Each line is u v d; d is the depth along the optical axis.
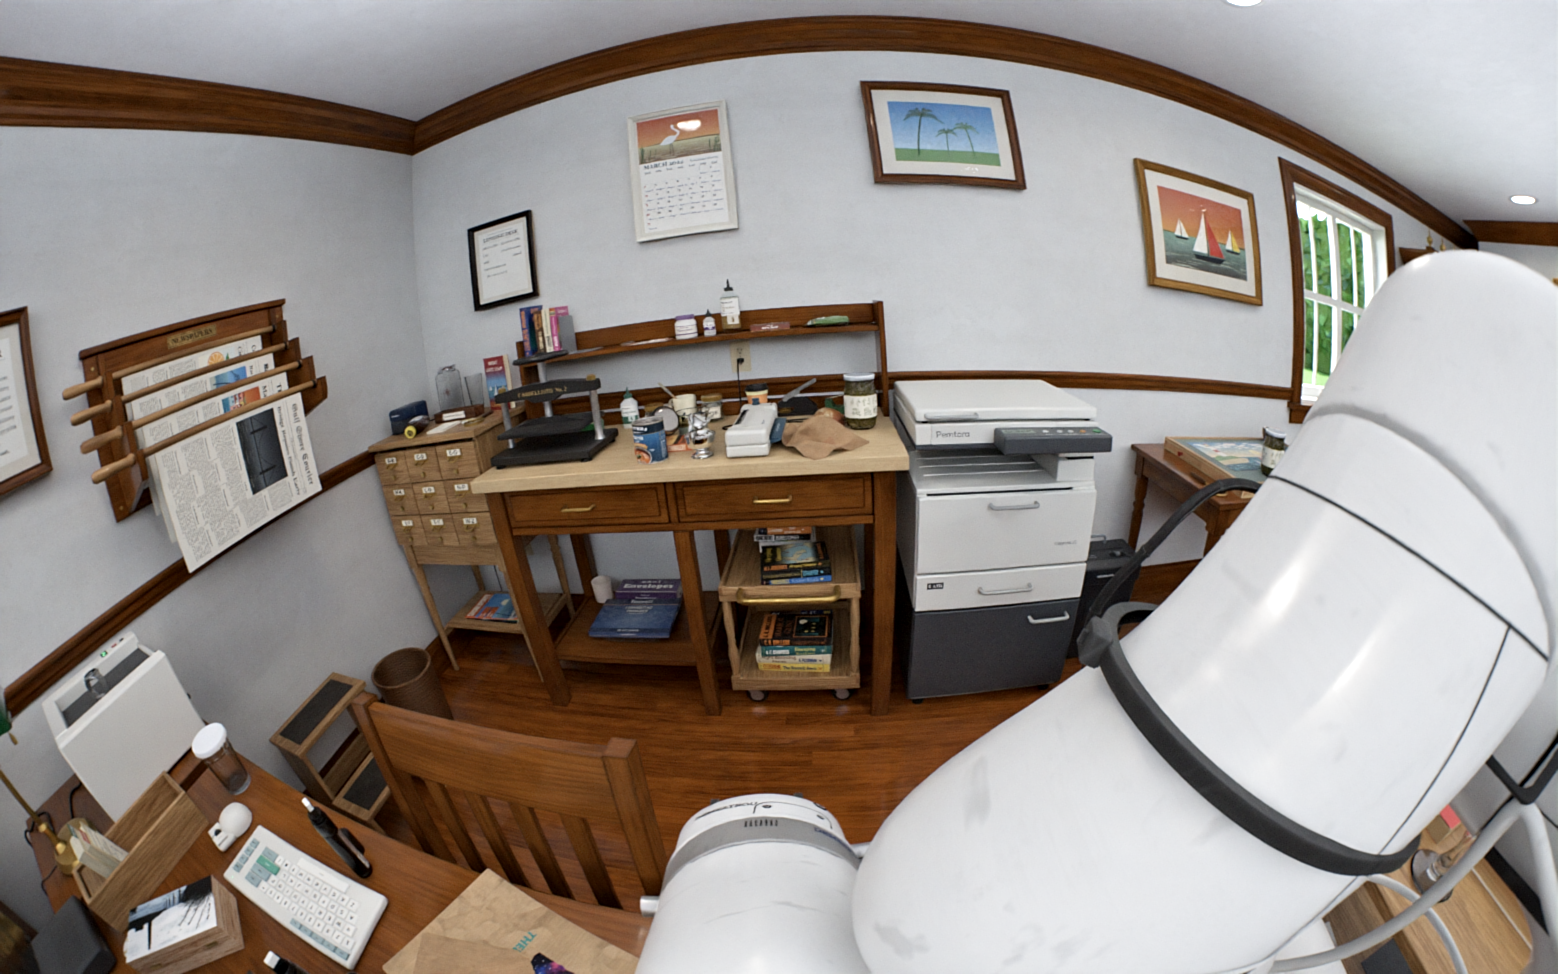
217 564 0.981
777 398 1.956
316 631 1.390
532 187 1.778
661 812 1.415
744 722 1.779
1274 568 0.050
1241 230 1.403
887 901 0.072
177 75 0.400
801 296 1.855
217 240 0.851
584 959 0.387
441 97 1.450
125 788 0.324
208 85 0.527
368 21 0.731
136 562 0.665
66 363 0.399
